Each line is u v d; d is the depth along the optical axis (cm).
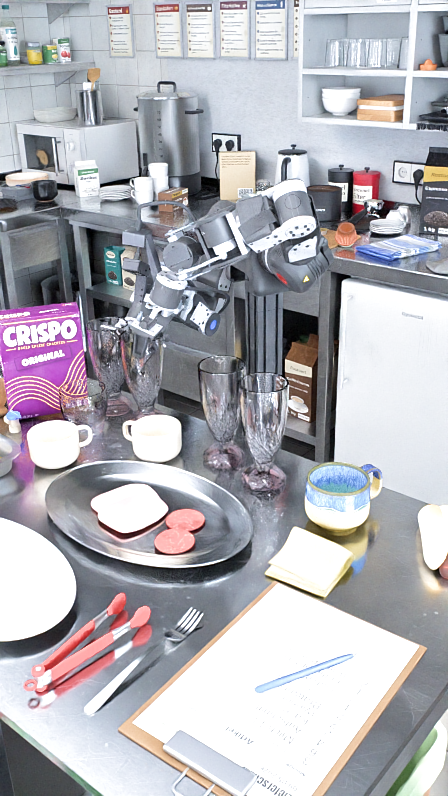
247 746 85.7
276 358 176.6
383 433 272.7
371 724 88.1
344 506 117.7
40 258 338.5
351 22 297.1
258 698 91.7
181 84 360.0
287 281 151.9
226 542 118.3
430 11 257.3
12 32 357.3
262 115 337.7
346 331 267.9
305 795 80.1
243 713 89.8
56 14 382.2
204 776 82.0
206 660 97.3
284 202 130.4
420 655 97.5
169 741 85.4
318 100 296.8
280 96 328.8
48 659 95.3
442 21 265.1
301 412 303.1
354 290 260.2
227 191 338.7
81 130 356.0
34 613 104.9
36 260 337.2
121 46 374.4
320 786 81.1
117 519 124.8
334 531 121.8
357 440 281.1
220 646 99.5
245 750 85.2
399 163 302.8
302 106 290.1
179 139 337.5
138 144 390.1
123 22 368.6
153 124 335.0
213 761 83.0
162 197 319.7
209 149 362.6
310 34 282.7
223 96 347.4
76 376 158.2
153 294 142.0
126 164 381.7
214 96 350.5
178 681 94.3
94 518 126.3
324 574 110.8
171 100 330.0
